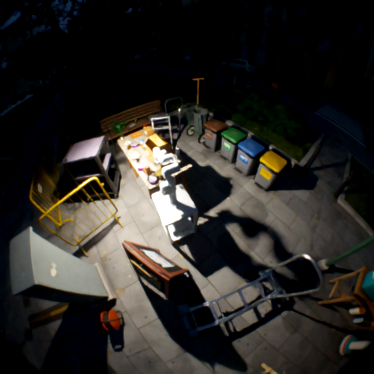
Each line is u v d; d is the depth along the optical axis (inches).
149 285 69.11
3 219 84.34
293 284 63.45
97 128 175.92
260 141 148.32
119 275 71.60
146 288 67.88
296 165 123.81
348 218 85.53
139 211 100.55
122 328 51.20
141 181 118.57
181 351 44.74
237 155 115.91
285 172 122.98
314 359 25.63
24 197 105.89
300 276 65.73
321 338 34.45
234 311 58.61
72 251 77.90
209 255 80.64
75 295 38.77
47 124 237.75
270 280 62.37
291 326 46.67
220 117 181.31
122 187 114.72
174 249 83.44
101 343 42.58
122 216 97.70
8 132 191.07
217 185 114.69
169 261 68.30
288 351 36.15
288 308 54.52
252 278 69.85
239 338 47.95
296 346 36.87
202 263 77.66
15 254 25.12
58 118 153.27
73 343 37.49
